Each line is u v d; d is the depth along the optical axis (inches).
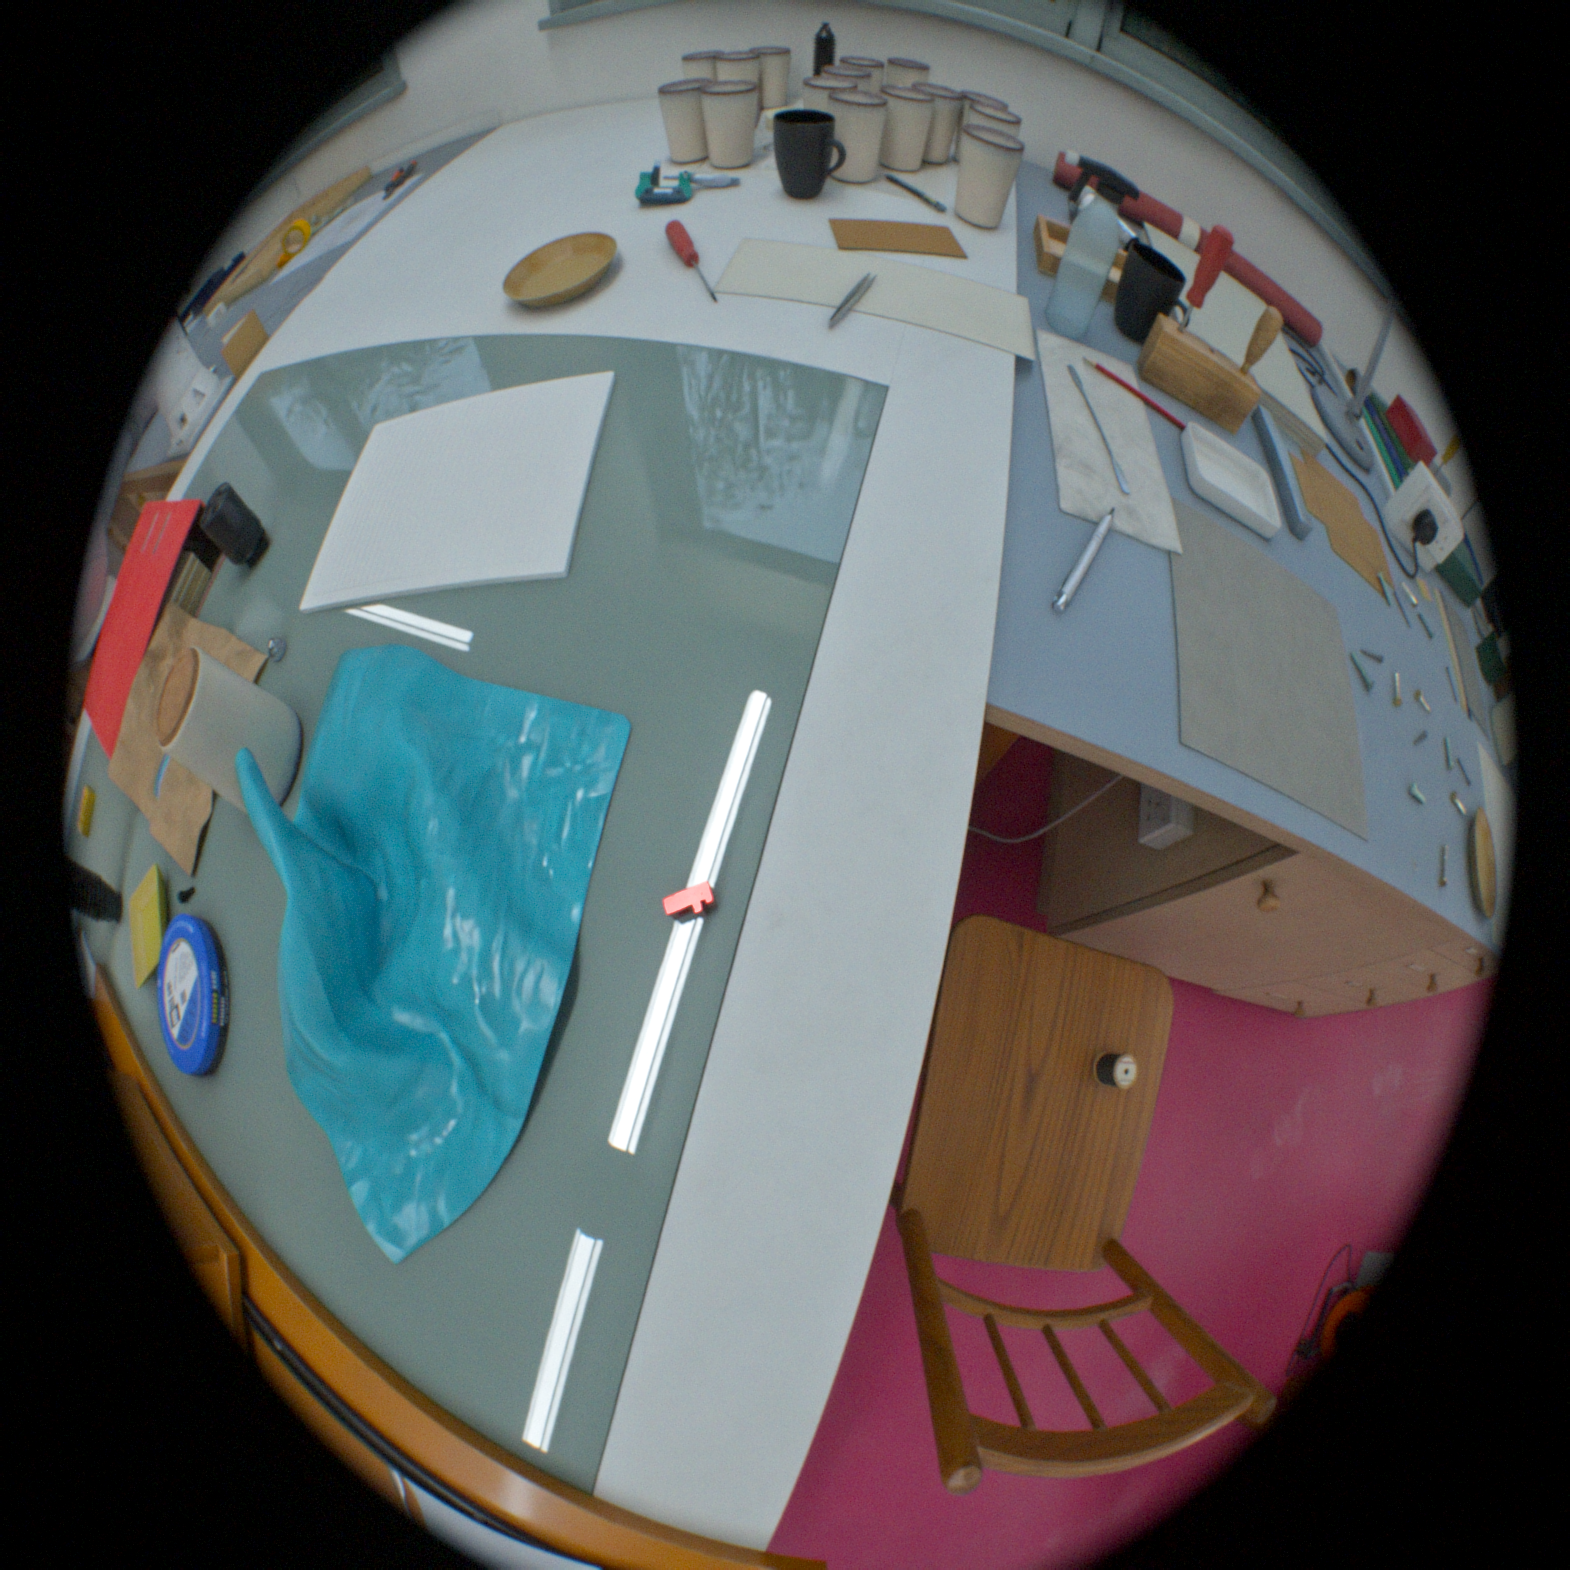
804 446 16.58
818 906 12.40
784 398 17.31
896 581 15.01
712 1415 8.78
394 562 15.04
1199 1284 34.52
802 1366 9.26
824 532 15.51
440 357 18.92
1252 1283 33.45
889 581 15.00
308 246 29.50
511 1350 8.98
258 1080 10.29
